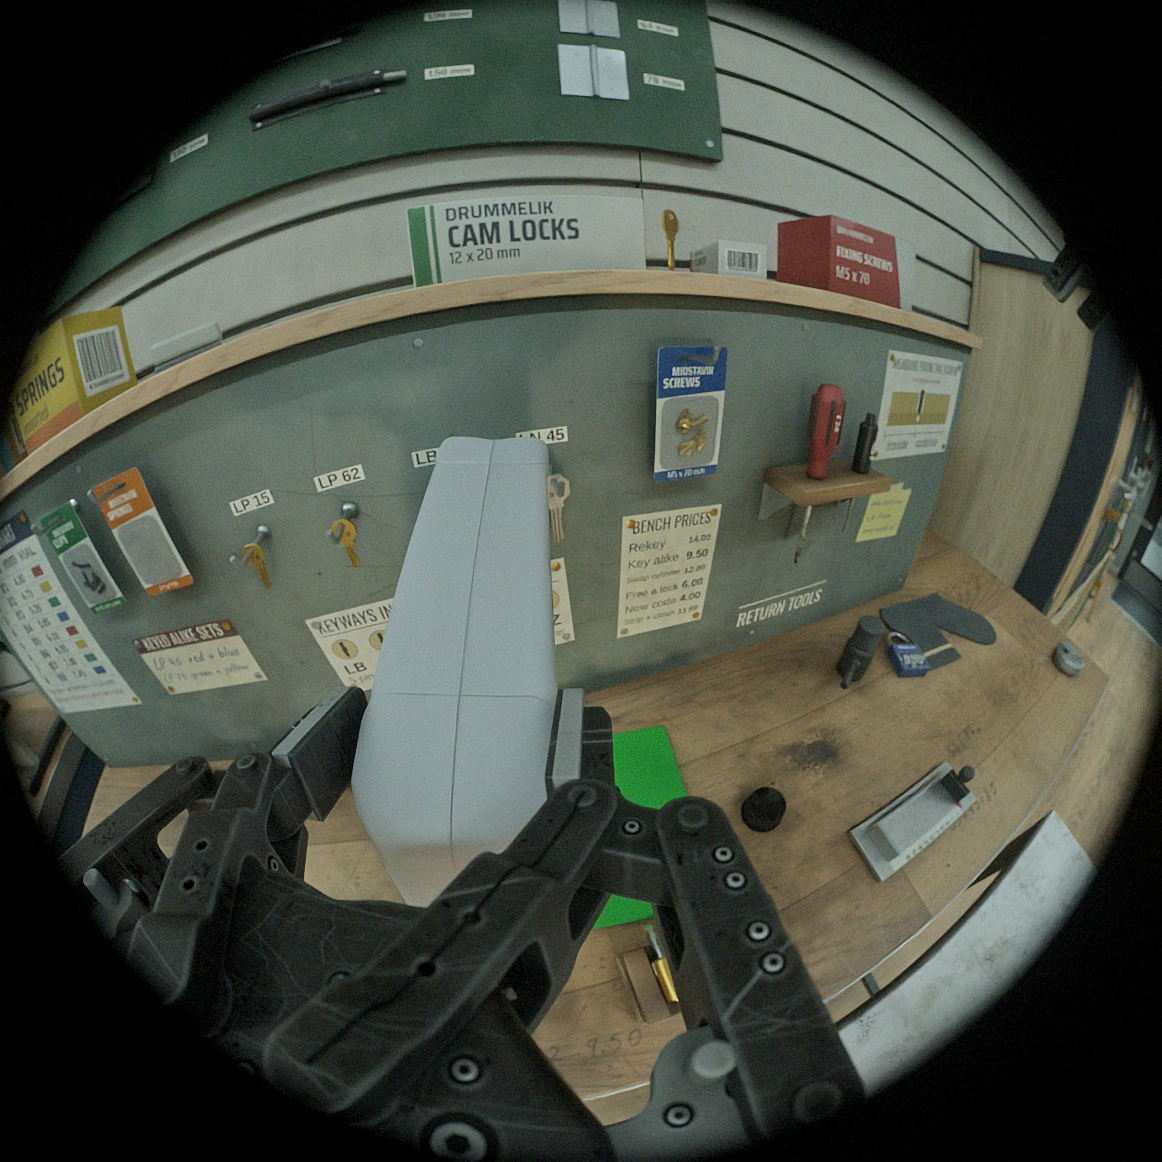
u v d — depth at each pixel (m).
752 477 0.394
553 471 0.336
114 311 0.191
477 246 0.242
